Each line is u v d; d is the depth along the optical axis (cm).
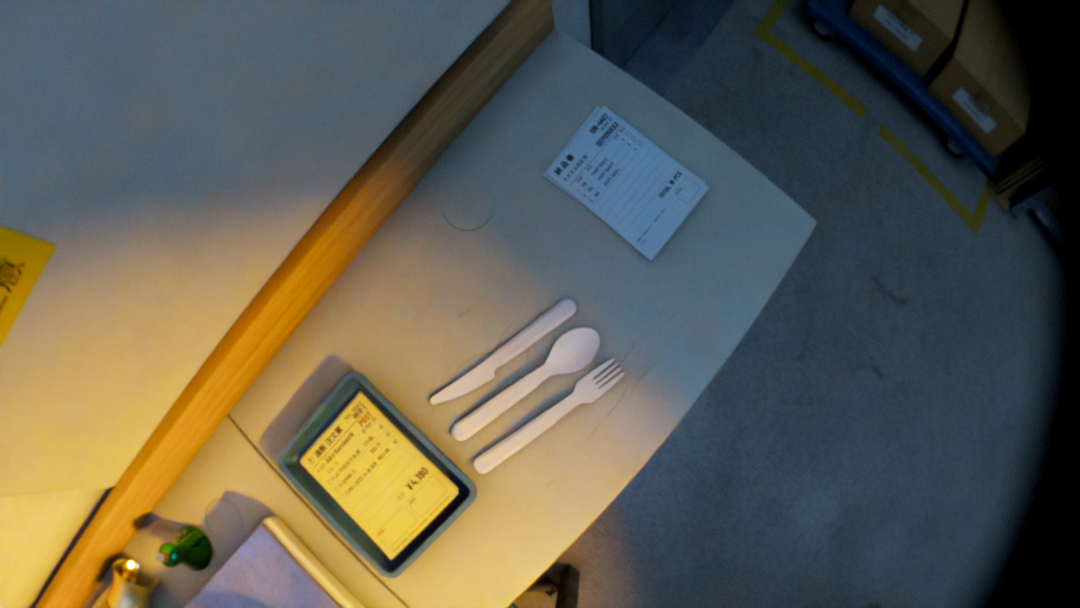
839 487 114.0
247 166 26.8
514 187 64.2
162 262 26.3
